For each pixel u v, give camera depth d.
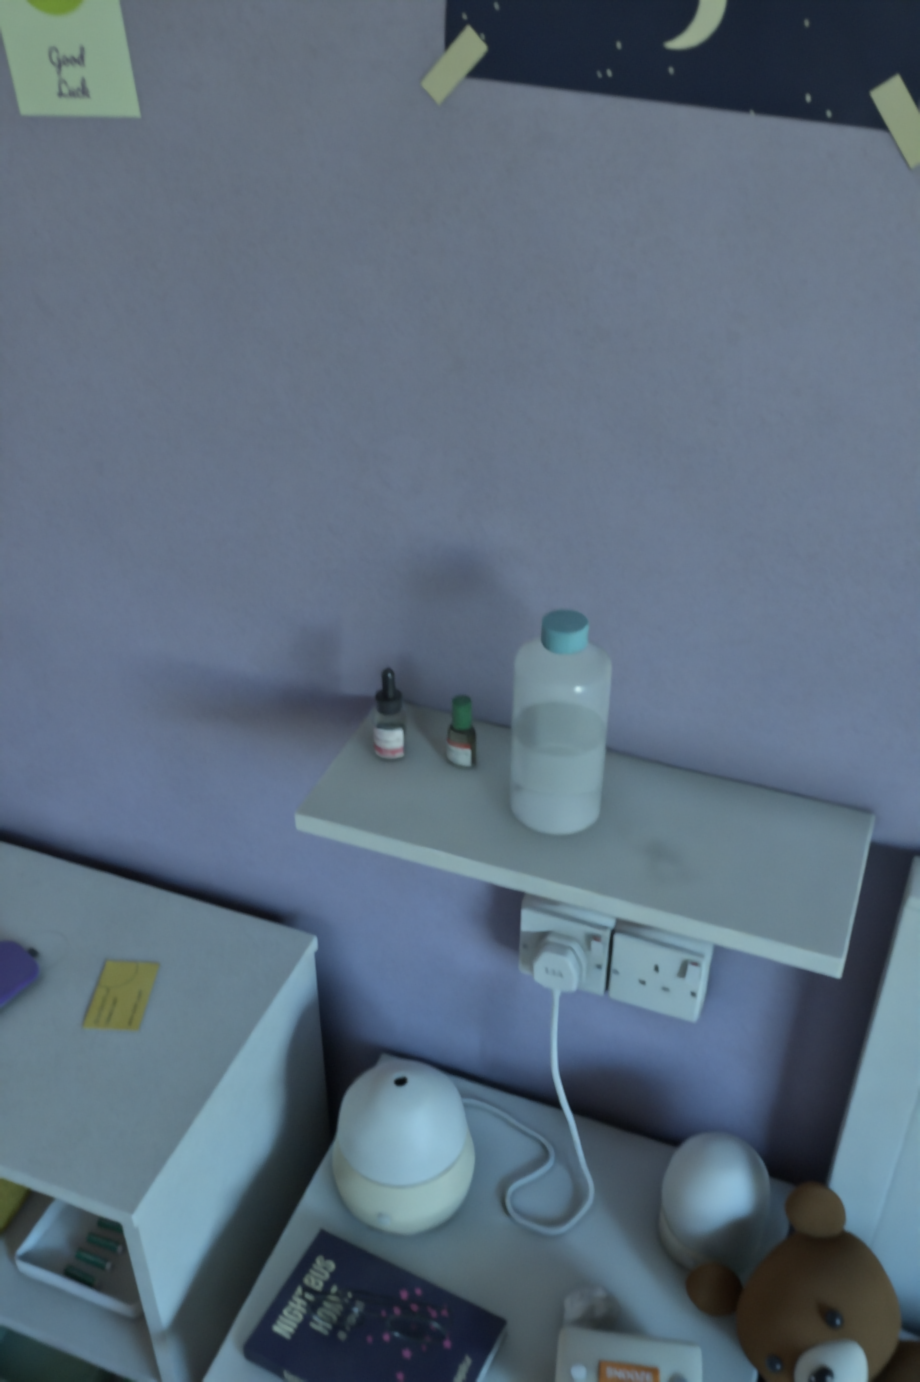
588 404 0.960
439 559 1.083
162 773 1.357
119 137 0.980
